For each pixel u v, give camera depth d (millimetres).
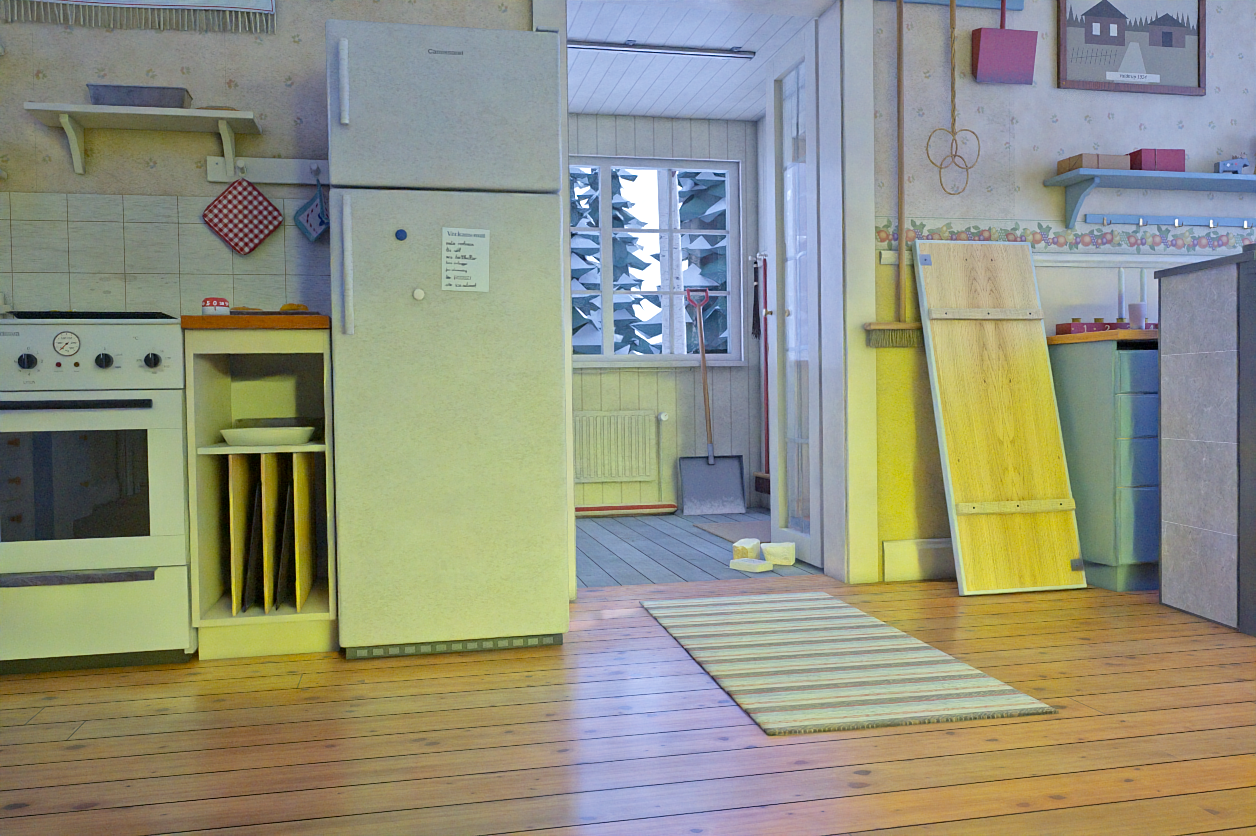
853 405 3486
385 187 2562
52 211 2953
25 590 2438
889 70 3510
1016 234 3627
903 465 3552
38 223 2946
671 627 2857
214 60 3045
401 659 2576
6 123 2930
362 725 2060
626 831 1540
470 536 2602
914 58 3529
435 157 2563
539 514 2638
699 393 5833
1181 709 2080
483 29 2584
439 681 2371
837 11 3483
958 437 3356
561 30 3245
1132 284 3732
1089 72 3662
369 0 3137
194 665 2549
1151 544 3260
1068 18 3640
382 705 2192
